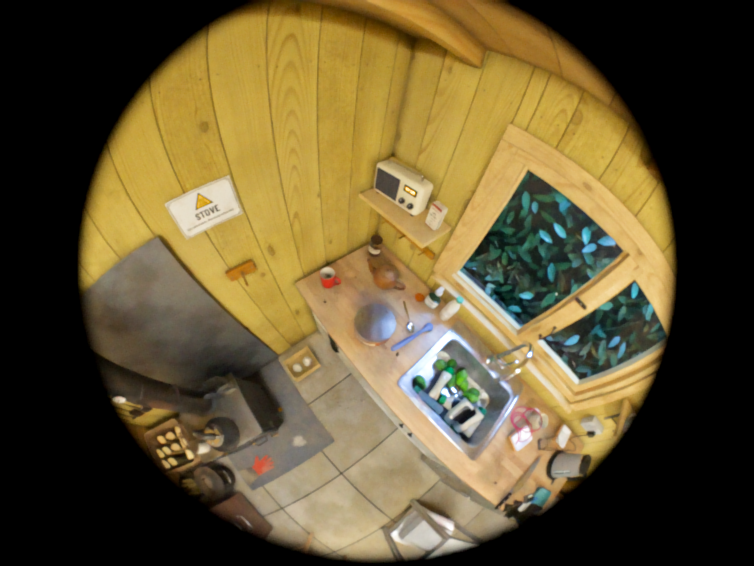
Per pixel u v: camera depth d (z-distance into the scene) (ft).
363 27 1.248
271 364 5.057
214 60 0.812
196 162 1.324
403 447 4.237
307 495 3.132
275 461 3.532
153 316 1.716
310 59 1.297
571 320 1.967
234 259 2.344
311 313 4.889
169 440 2.577
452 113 1.926
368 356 2.922
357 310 3.358
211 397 2.413
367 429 4.451
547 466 1.835
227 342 3.140
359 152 2.534
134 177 0.939
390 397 2.596
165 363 2.230
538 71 1.028
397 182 2.587
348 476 3.628
